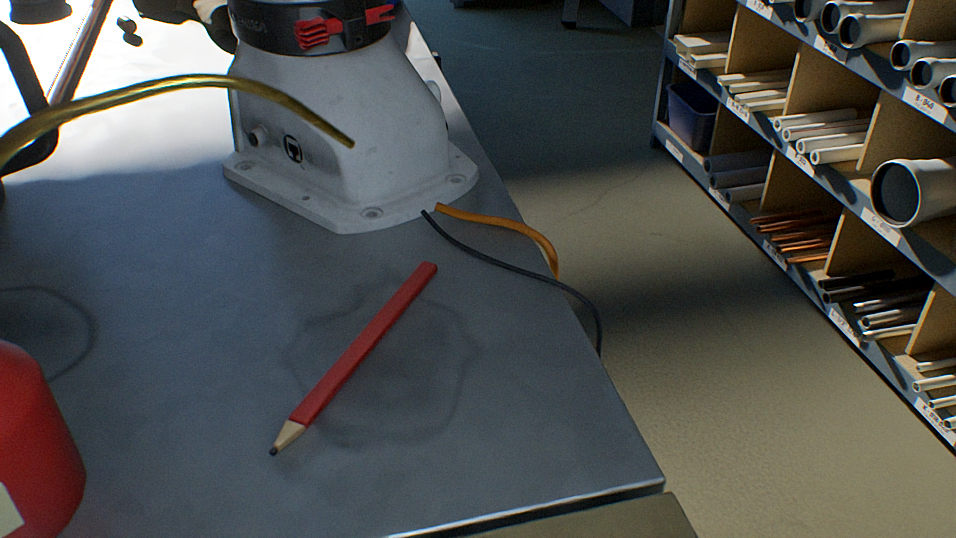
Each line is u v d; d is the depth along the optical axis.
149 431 0.421
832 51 1.606
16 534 0.345
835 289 1.745
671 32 2.284
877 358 1.609
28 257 0.552
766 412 1.579
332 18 0.569
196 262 0.547
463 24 3.467
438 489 0.389
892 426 1.548
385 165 0.581
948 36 1.488
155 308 0.506
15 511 0.340
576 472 0.398
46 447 0.351
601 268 1.979
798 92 1.823
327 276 0.533
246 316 0.499
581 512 0.379
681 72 2.356
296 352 0.471
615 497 0.391
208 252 0.557
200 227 0.583
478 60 3.121
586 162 2.433
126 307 0.506
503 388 0.447
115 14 0.979
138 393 0.444
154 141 0.697
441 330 0.488
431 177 0.614
